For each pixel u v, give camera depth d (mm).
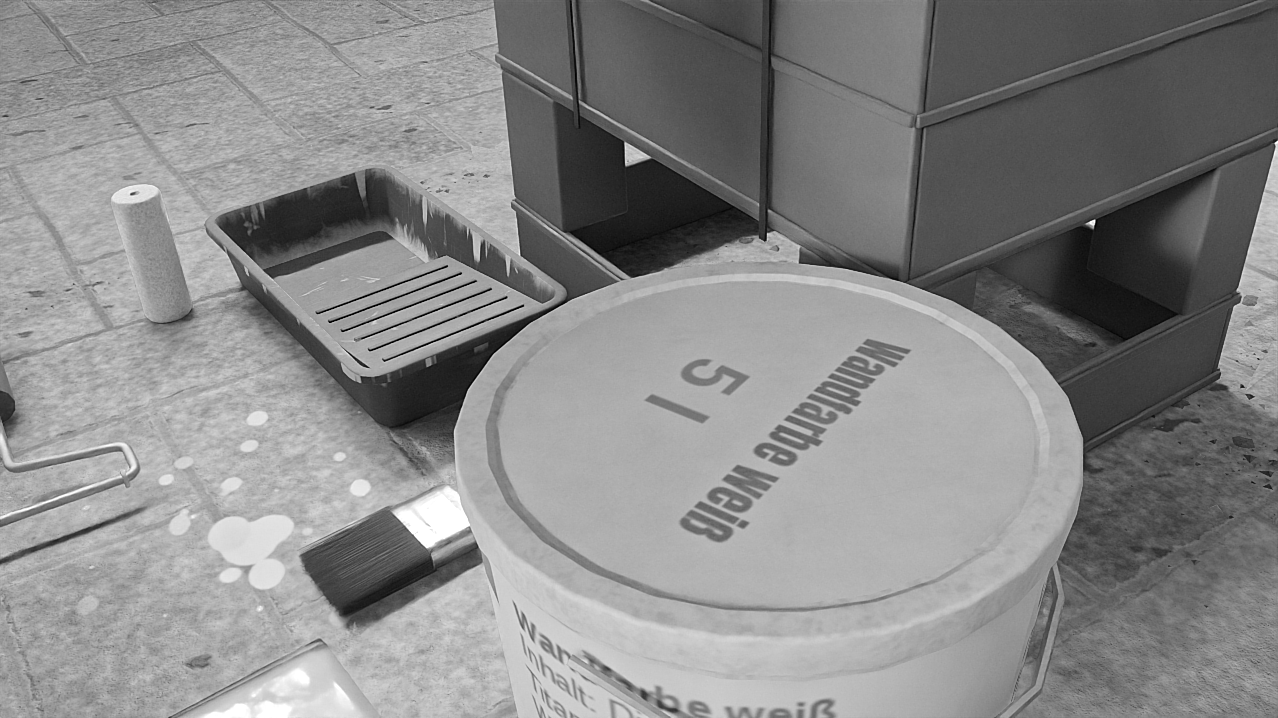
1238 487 722
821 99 580
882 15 527
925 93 530
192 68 1383
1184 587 657
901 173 551
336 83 1327
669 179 991
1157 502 714
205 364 875
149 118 1264
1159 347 747
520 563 404
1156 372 759
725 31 626
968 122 552
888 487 430
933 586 387
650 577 397
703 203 1023
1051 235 629
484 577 684
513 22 823
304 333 854
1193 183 710
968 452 444
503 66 859
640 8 680
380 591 670
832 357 498
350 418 814
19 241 1045
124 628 662
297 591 680
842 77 562
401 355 794
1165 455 750
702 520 419
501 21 837
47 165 1175
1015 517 415
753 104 627
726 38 622
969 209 581
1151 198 738
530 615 424
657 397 480
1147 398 768
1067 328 871
